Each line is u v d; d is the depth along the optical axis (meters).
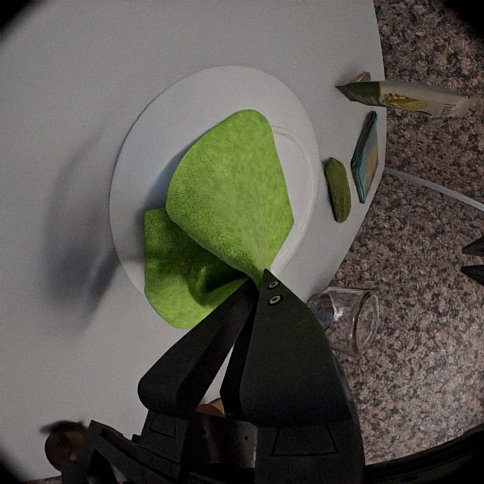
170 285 0.126
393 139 0.488
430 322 0.386
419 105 0.132
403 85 0.123
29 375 0.079
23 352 0.075
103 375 0.139
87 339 0.116
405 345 0.411
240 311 0.074
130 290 0.131
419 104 0.129
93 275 0.106
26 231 0.065
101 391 0.143
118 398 0.166
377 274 0.552
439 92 0.094
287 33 0.107
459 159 0.322
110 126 0.077
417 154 0.455
